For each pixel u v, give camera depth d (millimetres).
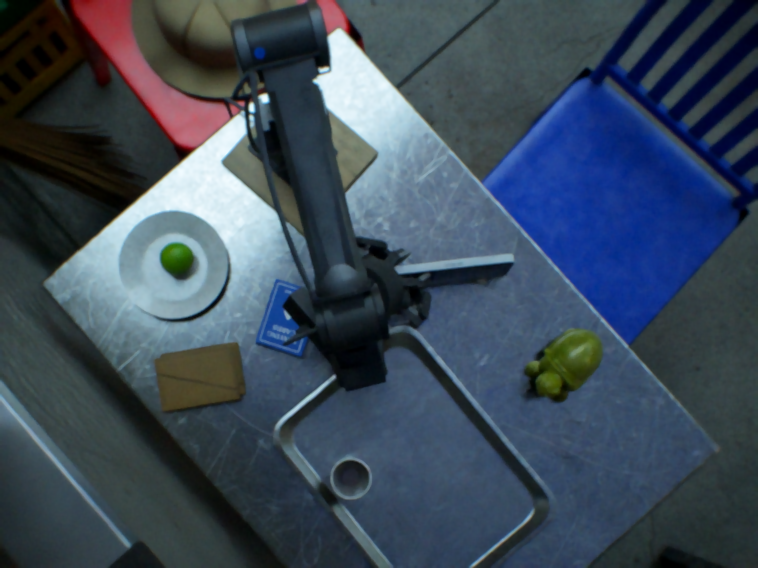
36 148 1474
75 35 1756
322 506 1239
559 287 1257
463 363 1251
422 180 1265
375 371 980
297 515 1239
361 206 1263
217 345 1242
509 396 1248
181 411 1247
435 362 1229
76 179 1638
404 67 1990
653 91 1497
